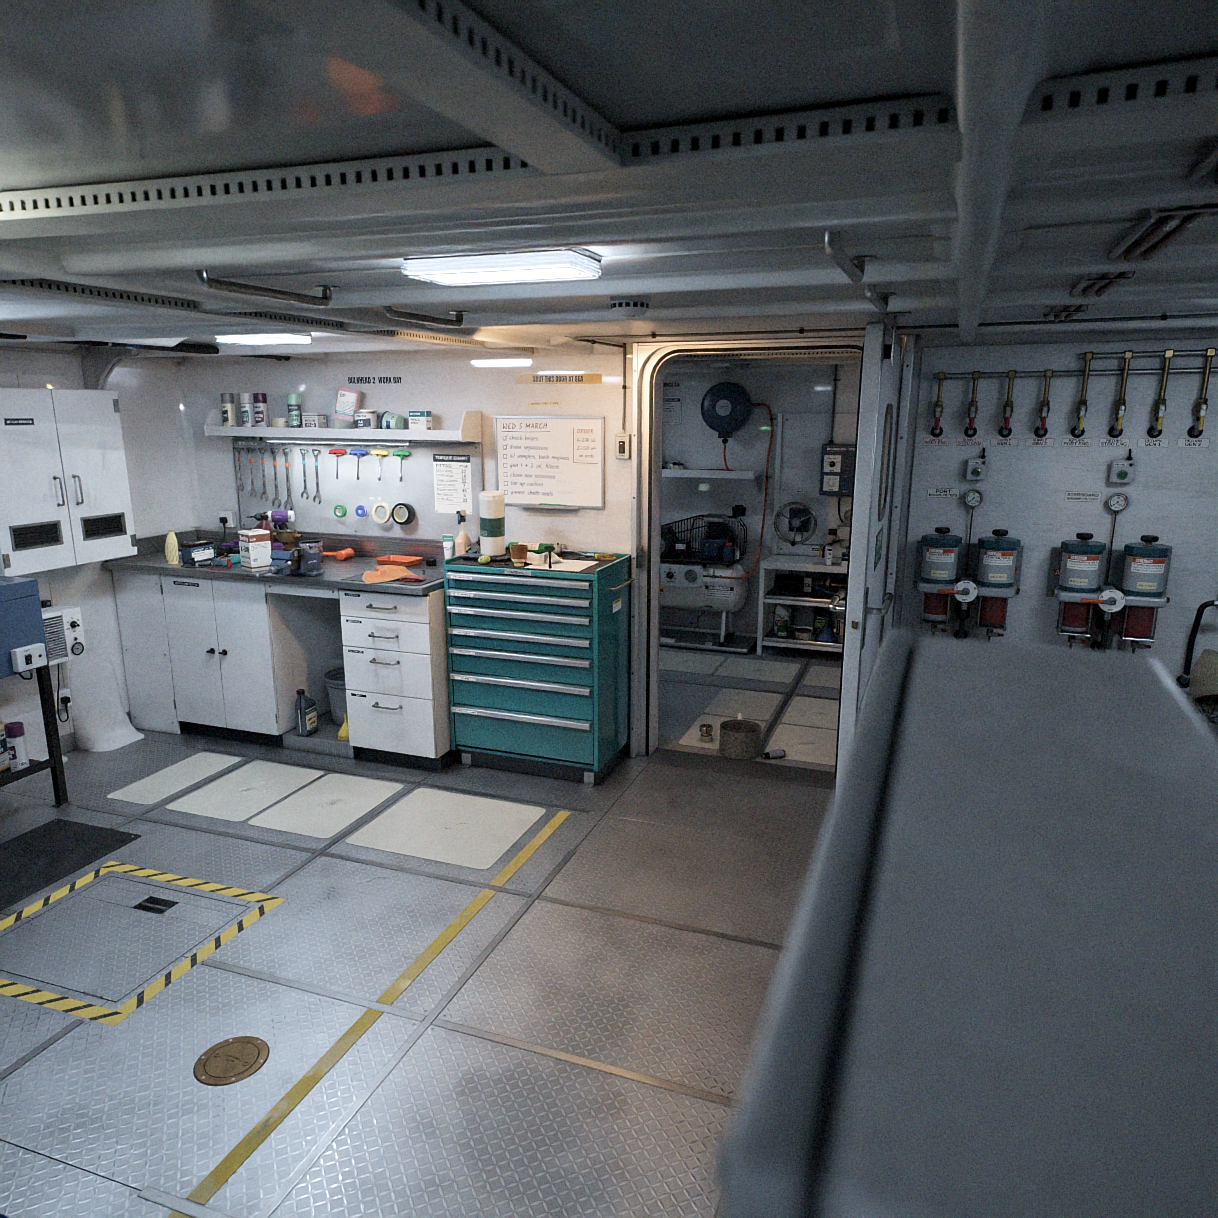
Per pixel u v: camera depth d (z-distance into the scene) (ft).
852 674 9.723
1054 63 2.401
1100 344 11.167
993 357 11.599
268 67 2.442
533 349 13.800
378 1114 7.303
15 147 3.261
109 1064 7.894
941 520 12.228
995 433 11.774
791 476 20.691
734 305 8.065
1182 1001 0.561
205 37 2.254
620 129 2.956
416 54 1.999
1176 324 9.586
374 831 12.029
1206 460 11.042
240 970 9.129
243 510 16.372
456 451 14.587
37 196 3.813
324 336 12.111
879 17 2.127
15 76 2.556
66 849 11.617
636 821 12.308
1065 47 2.299
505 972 9.069
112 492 14.130
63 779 12.842
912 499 12.300
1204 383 10.762
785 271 5.977
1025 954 0.605
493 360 14.087
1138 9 2.119
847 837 0.749
